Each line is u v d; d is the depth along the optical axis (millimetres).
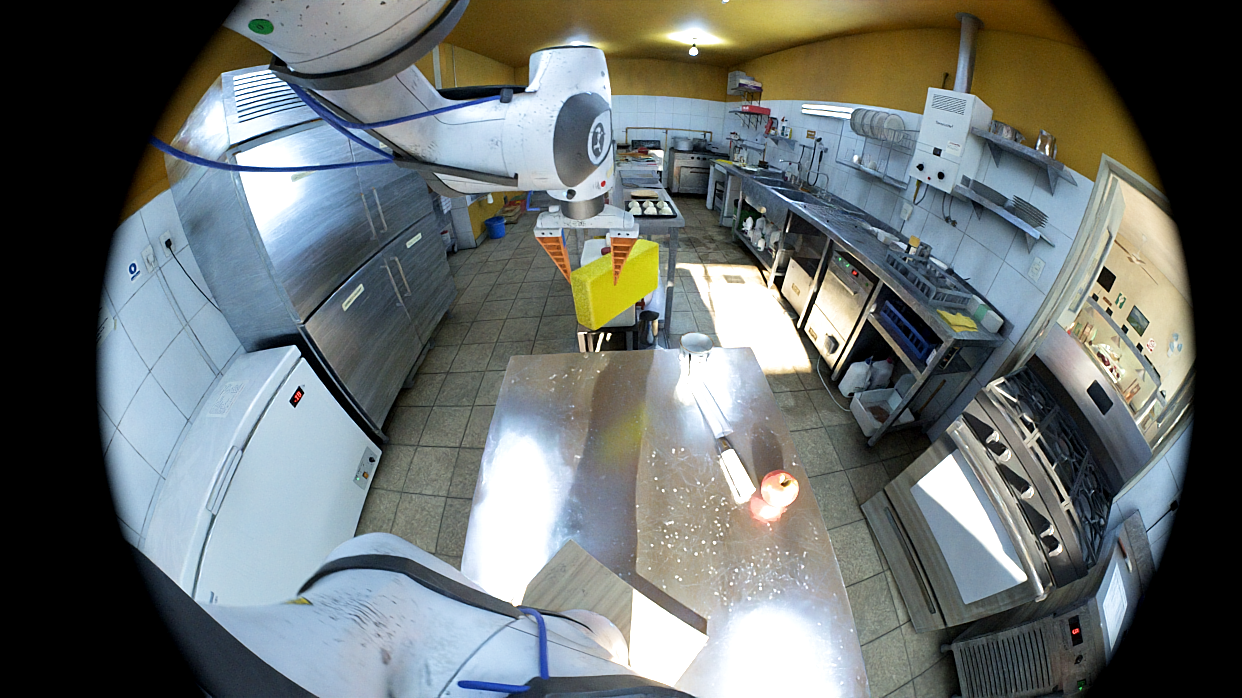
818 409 1785
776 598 401
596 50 200
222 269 507
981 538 604
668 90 4297
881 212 1856
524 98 184
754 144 3689
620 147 4584
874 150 1732
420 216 1651
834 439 1622
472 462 1463
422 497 1283
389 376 1443
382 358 1383
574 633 188
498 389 1836
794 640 345
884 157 1655
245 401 564
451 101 181
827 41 1684
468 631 98
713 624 377
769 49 2490
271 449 636
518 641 106
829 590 399
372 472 1260
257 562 417
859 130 1641
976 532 632
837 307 1855
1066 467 403
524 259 3181
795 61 2275
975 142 819
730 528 495
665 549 470
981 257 1086
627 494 542
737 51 2858
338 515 942
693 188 5127
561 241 436
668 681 306
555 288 2712
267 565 458
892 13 771
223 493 352
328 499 904
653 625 370
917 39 849
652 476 569
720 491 548
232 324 688
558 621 210
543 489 539
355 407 1197
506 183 227
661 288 2347
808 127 2483
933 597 745
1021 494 470
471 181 225
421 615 88
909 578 902
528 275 2903
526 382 730
